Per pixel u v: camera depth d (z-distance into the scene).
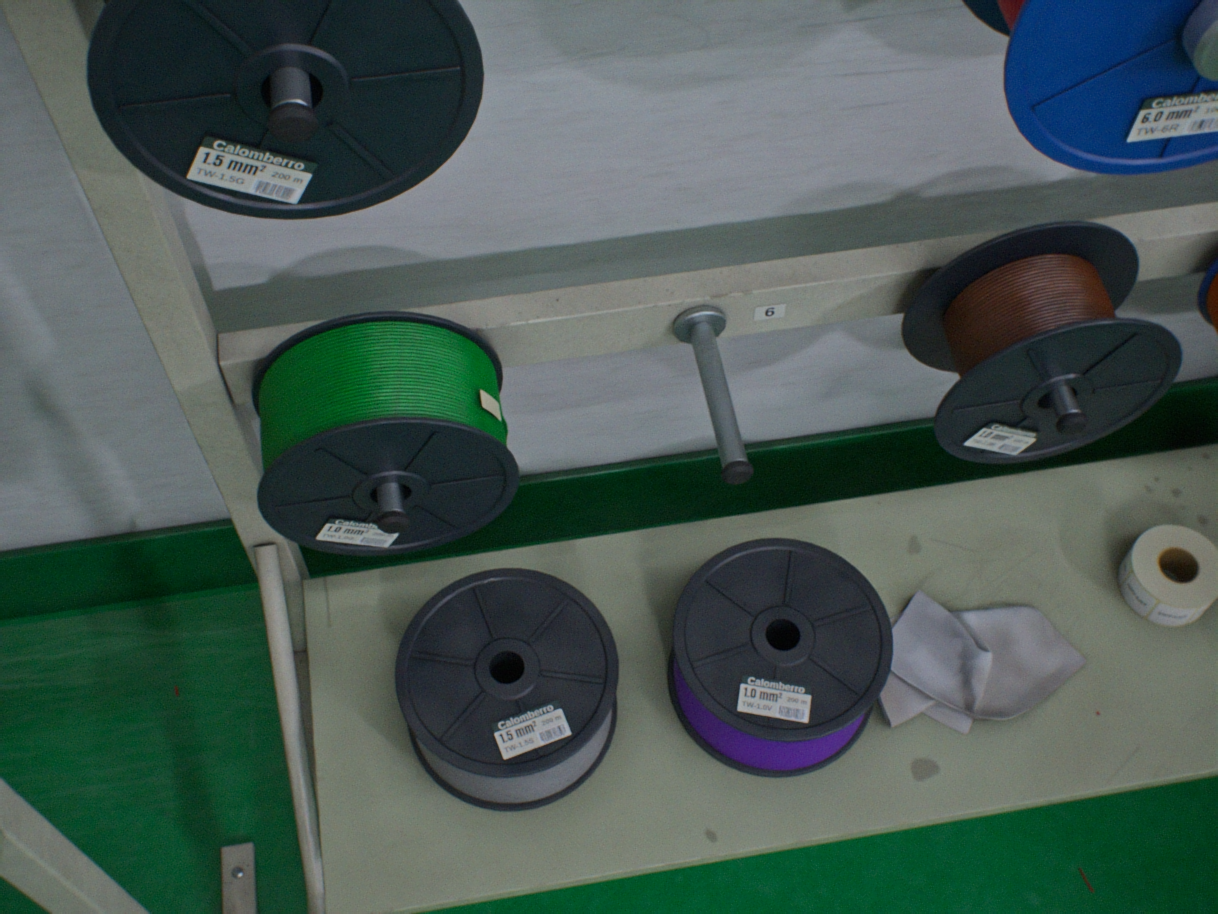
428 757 1.294
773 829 1.298
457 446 1.057
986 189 1.290
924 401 1.594
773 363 1.476
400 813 1.304
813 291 1.164
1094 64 0.777
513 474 1.101
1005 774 1.326
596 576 1.429
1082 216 1.350
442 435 1.040
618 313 1.145
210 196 0.789
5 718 1.579
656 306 1.145
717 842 1.292
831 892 1.486
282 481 1.057
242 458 1.222
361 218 1.183
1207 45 0.744
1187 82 0.803
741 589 1.315
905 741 1.342
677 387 1.484
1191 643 1.396
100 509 1.495
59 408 1.334
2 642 1.626
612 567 1.435
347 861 1.281
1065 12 0.740
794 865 1.501
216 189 0.788
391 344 1.055
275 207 0.806
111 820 1.521
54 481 1.436
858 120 1.184
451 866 1.279
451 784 1.308
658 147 1.171
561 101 1.108
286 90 0.712
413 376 1.044
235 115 0.745
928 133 1.212
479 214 1.203
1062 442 1.215
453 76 0.747
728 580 1.319
